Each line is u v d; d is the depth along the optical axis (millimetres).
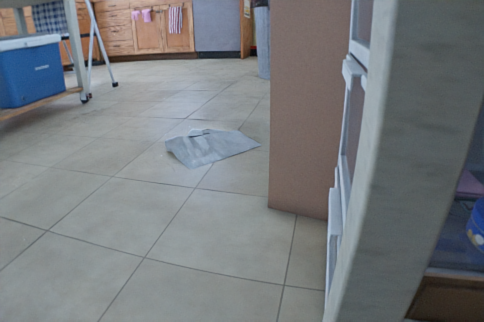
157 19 3601
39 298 514
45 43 1528
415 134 109
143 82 2474
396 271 139
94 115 1644
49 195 863
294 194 739
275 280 565
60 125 1511
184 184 914
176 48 3710
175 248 657
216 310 505
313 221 730
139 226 729
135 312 498
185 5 3436
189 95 1948
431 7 89
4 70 1351
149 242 675
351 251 143
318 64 586
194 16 3477
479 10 85
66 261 609
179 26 3523
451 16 88
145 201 832
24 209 792
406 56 99
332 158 655
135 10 3616
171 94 2000
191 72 2806
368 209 129
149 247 659
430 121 106
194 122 1441
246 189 879
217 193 864
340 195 460
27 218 753
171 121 1469
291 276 572
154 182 929
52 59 1630
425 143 110
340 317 164
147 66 3411
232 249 651
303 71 606
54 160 1101
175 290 547
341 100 595
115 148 1187
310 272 578
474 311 177
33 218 753
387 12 98
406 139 111
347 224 168
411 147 112
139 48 3848
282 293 535
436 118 104
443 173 112
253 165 1016
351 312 160
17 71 1412
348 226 163
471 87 96
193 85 2238
